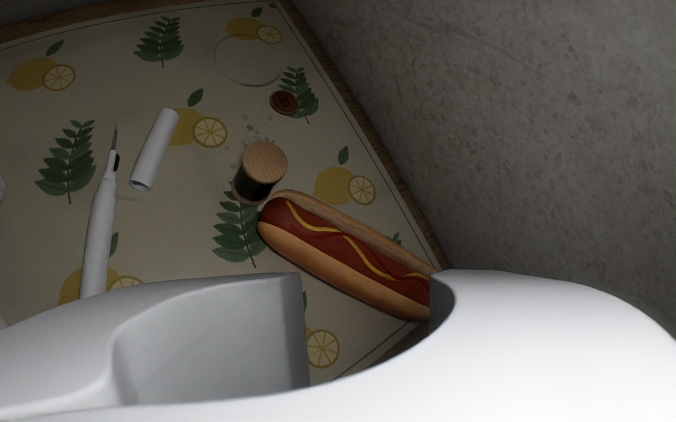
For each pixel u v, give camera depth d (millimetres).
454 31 218
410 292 226
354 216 266
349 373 216
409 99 274
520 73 191
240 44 287
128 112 222
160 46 253
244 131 255
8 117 182
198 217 217
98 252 170
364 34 286
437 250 289
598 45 145
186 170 225
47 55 209
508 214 233
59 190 184
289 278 85
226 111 255
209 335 56
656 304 152
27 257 162
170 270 197
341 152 285
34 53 204
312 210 225
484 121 225
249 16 305
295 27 324
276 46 303
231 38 286
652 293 154
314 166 269
